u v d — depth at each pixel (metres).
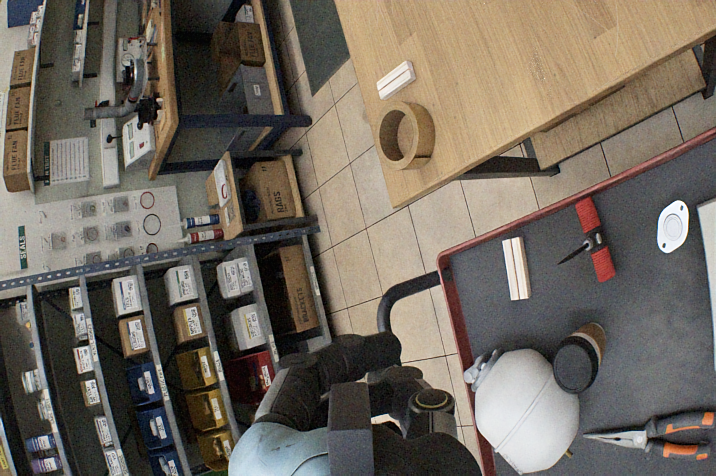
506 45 0.540
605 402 0.486
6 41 1.555
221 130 2.393
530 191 1.350
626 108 0.879
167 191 2.150
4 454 0.994
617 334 0.471
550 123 0.524
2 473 0.954
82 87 1.920
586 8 0.431
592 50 0.439
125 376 1.780
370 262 2.032
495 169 0.926
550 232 0.545
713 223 0.316
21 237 1.518
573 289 0.523
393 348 0.256
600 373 0.493
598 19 0.421
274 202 2.223
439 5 0.619
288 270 2.153
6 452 0.983
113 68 2.041
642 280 0.438
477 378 0.541
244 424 2.118
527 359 0.505
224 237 2.165
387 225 1.915
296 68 2.340
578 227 0.510
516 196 1.397
